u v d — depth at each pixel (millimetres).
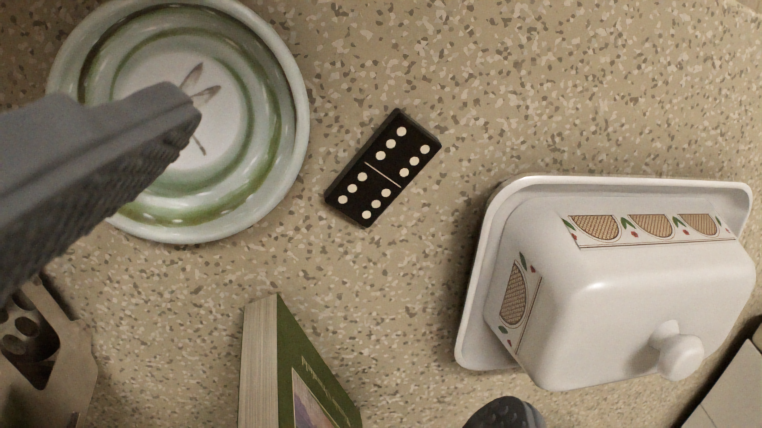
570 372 203
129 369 247
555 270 192
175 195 186
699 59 199
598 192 221
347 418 261
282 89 165
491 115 201
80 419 197
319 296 238
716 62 201
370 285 240
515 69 191
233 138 180
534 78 195
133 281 217
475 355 256
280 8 165
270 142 179
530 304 206
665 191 227
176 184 185
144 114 79
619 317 189
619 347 201
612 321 189
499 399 127
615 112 209
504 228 223
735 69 204
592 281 181
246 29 150
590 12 181
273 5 164
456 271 244
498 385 301
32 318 205
